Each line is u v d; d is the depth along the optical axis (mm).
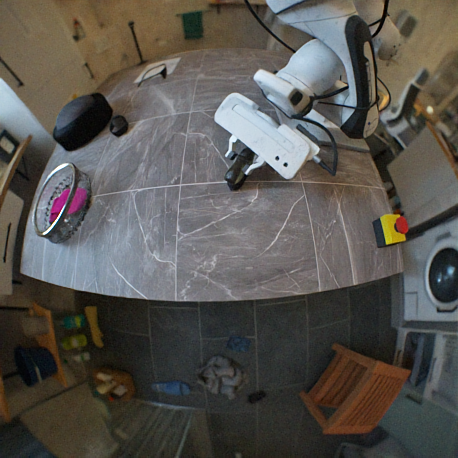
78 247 332
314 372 800
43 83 246
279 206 356
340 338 862
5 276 236
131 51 970
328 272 313
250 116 268
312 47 145
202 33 918
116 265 321
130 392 679
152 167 391
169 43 1016
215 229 342
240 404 747
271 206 356
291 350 861
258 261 323
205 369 775
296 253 326
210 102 470
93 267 318
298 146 247
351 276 309
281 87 170
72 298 919
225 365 784
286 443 565
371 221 345
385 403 310
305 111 214
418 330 569
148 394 750
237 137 293
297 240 334
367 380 405
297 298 957
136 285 309
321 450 460
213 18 772
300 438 575
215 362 809
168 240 336
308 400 633
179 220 349
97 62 653
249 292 306
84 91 586
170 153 403
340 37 80
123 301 951
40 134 406
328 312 922
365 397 362
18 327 323
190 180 377
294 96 180
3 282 219
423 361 528
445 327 342
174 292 307
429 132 417
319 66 160
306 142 240
